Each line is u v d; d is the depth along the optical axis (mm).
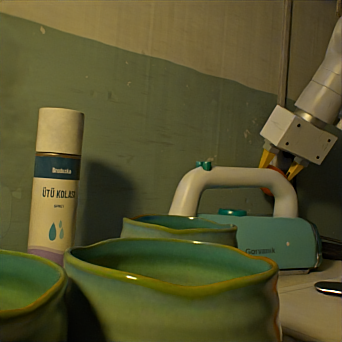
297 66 898
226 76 758
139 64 638
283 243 539
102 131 600
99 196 599
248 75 797
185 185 508
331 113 681
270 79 839
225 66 756
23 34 526
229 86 764
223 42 751
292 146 698
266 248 527
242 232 522
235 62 772
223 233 360
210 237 352
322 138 719
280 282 494
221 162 756
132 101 631
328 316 367
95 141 593
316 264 563
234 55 770
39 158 443
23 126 528
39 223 437
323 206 977
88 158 586
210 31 730
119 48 615
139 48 637
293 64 888
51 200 437
